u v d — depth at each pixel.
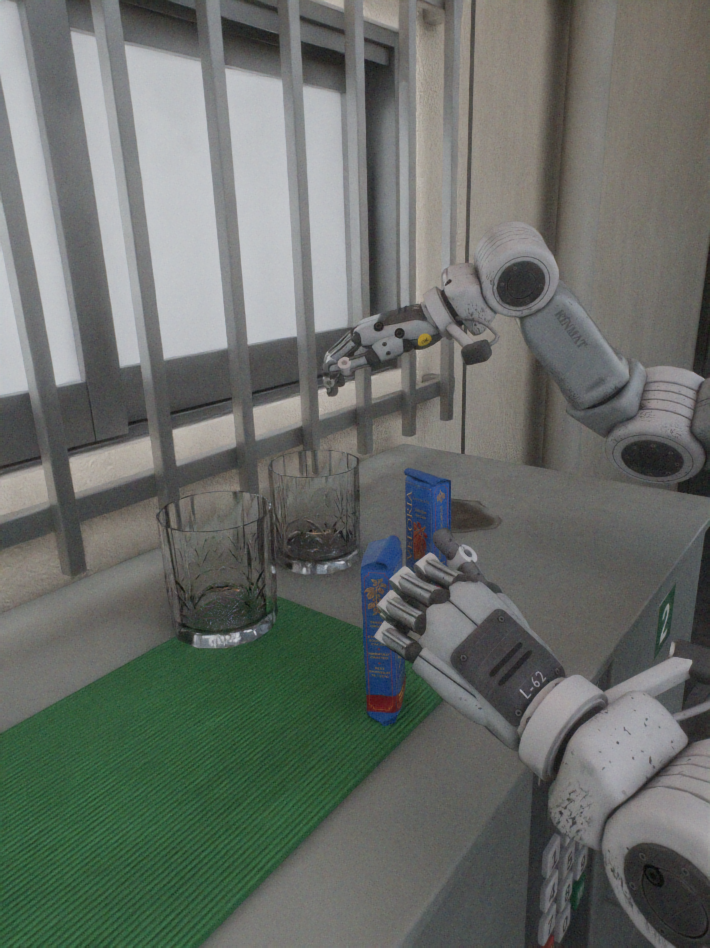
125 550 0.704
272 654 0.515
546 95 1.261
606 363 0.570
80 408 0.664
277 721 0.444
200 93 0.768
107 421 0.688
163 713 0.455
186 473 0.690
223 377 0.848
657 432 0.577
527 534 0.719
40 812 0.380
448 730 0.437
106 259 0.712
